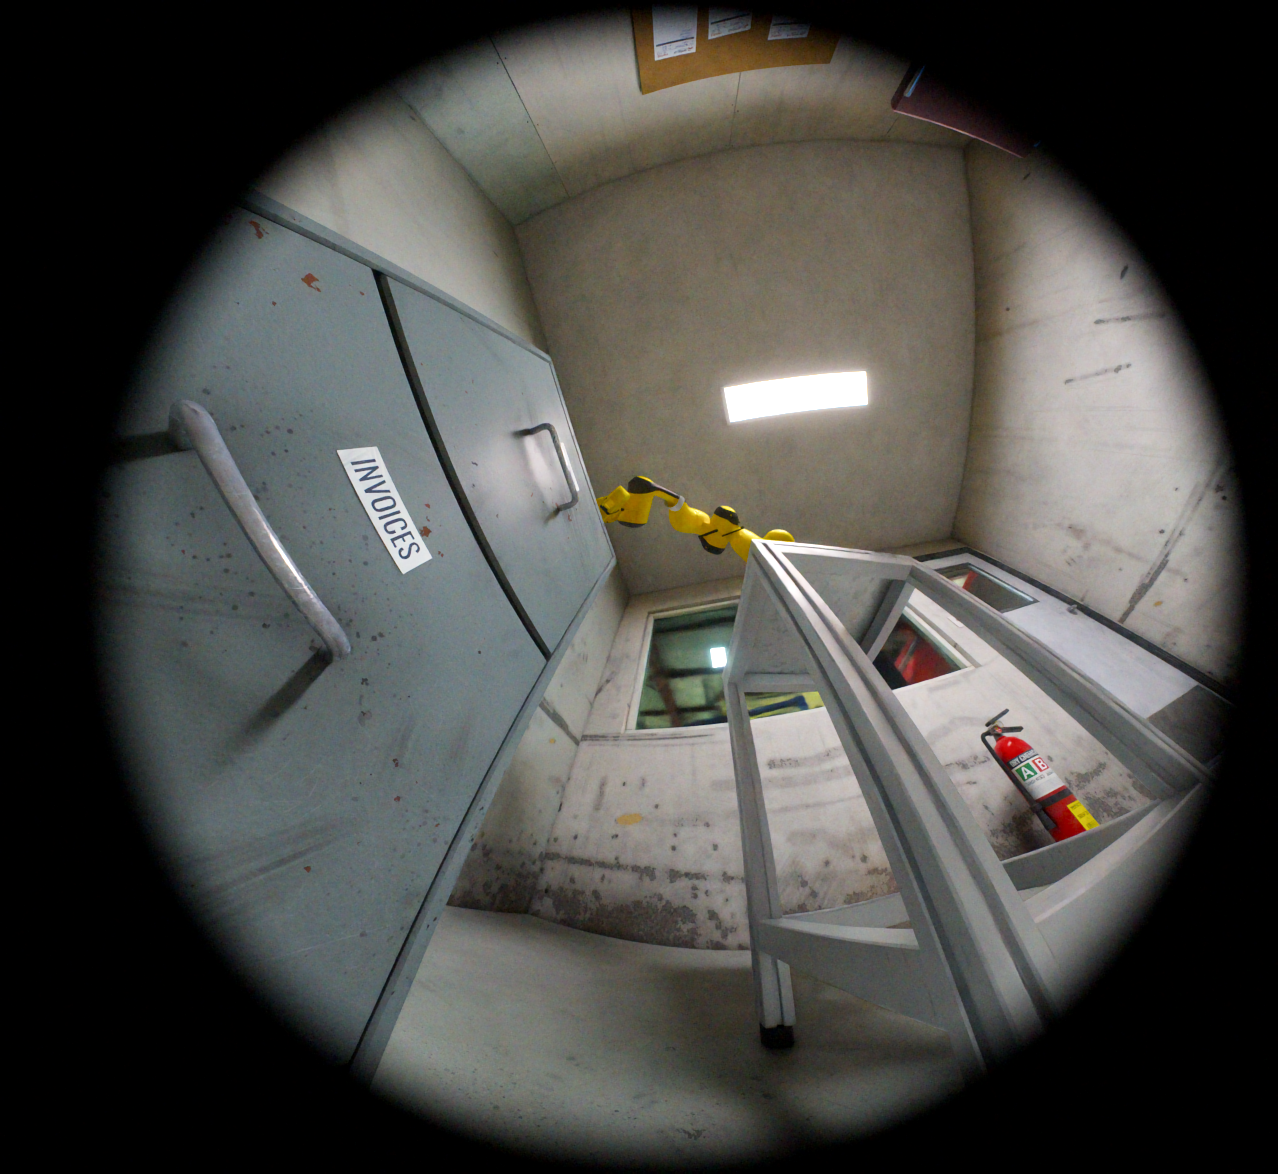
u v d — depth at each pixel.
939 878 0.059
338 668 0.086
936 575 0.361
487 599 0.207
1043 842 0.310
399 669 0.120
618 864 0.717
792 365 1.475
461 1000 0.106
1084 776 0.348
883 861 0.509
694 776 0.980
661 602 2.357
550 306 1.327
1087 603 0.788
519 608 0.252
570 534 0.384
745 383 1.550
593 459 1.957
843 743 0.156
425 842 0.098
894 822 0.096
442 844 0.107
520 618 0.258
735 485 1.999
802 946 0.122
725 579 2.434
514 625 0.236
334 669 0.084
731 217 0.952
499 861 0.580
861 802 0.690
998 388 1.067
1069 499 0.822
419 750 0.118
